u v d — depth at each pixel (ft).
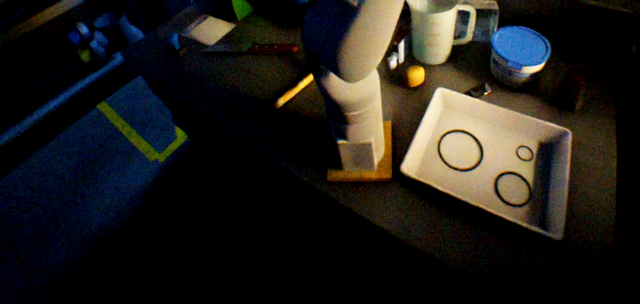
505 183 1.751
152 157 5.181
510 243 1.515
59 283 3.662
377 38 1.309
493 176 1.792
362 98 1.518
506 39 2.332
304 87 2.494
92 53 6.007
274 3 3.487
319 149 2.056
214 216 4.360
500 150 1.915
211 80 2.634
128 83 6.662
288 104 2.373
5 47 5.867
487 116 2.078
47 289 3.601
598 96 2.152
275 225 4.221
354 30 1.247
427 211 1.690
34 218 4.364
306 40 1.415
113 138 5.535
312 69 1.545
